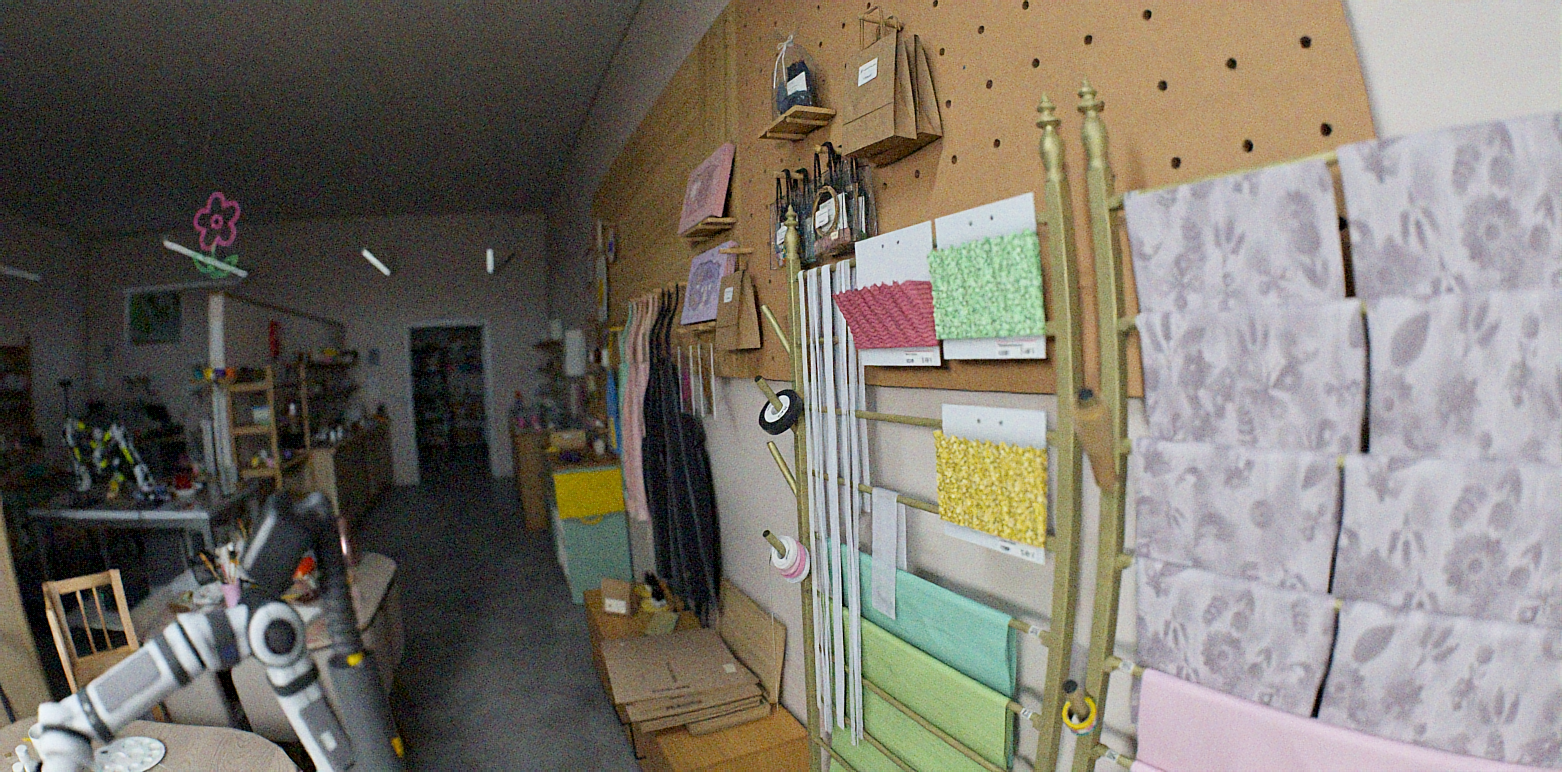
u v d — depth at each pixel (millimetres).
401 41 3063
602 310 3847
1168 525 598
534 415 5878
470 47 3352
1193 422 576
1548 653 174
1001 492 811
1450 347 310
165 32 1972
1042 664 909
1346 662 378
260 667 1209
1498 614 243
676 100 2427
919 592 996
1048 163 721
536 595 3722
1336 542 428
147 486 1884
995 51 908
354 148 4592
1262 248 490
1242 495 509
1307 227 441
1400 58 385
